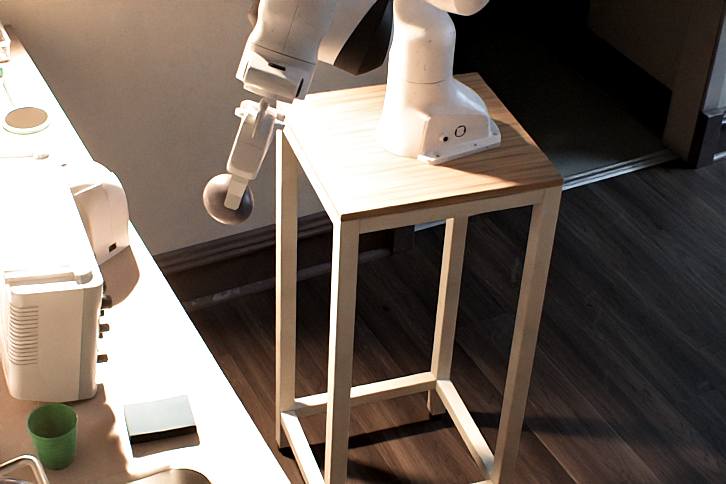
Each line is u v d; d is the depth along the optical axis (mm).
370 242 3461
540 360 3176
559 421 3005
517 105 4172
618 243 3585
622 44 4245
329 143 2237
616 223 3663
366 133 2268
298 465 2714
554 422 3002
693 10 3731
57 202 1787
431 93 2153
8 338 1671
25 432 1701
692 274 3484
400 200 2106
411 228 3471
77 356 1700
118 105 2866
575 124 4092
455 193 2129
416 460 2886
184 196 3100
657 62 4102
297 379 3084
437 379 2904
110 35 2756
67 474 1645
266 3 1496
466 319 3291
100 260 1995
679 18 3949
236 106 3021
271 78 1450
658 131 4076
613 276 3462
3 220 1731
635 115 4150
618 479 2863
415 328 3254
